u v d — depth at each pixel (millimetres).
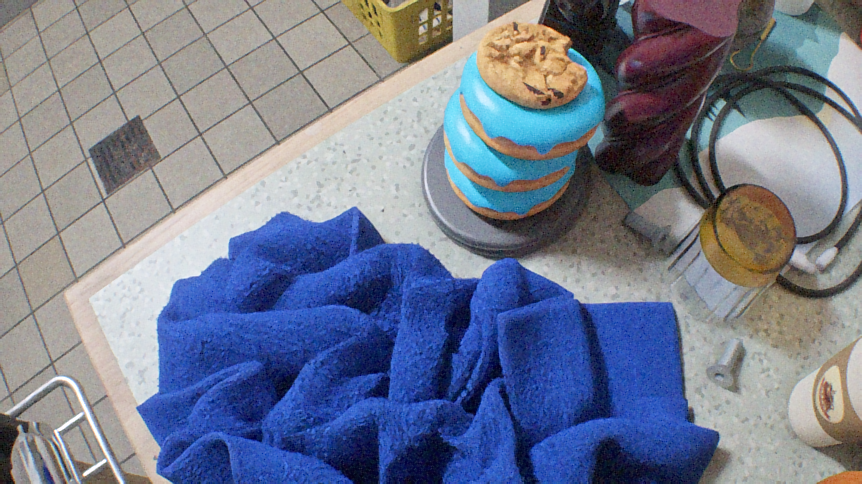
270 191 534
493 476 370
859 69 575
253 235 494
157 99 1654
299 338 422
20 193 1559
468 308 473
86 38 1762
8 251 1492
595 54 496
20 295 1444
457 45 589
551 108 409
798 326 477
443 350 428
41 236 1506
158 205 1528
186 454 398
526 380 427
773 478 432
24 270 1470
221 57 1699
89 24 1785
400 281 474
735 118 550
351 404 423
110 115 1641
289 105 1627
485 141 422
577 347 446
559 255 506
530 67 410
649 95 429
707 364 469
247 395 421
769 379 462
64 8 1825
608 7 466
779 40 587
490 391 415
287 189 534
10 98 1691
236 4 1775
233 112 1625
